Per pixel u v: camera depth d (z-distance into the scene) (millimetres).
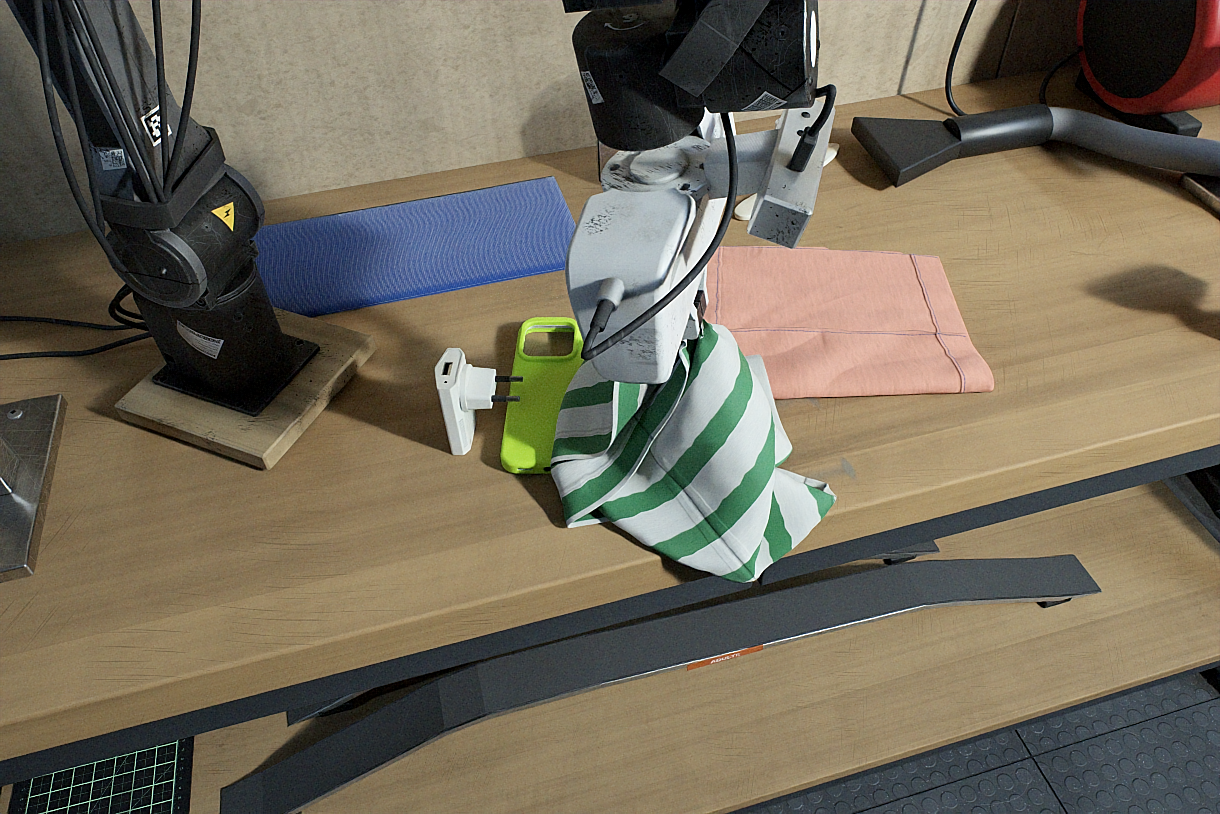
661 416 572
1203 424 650
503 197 859
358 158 868
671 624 1150
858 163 893
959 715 1198
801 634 1149
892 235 808
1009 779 1354
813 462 625
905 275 759
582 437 609
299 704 686
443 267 783
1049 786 1348
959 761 1374
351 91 822
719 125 527
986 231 809
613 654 1117
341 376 674
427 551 580
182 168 549
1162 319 721
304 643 536
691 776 1150
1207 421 649
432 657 693
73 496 618
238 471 631
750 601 1180
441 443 645
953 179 869
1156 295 742
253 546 586
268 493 616
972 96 982
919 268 765
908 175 843
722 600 1328
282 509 607
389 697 1233
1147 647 1261
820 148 445
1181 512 1421
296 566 574
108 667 528
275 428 632
